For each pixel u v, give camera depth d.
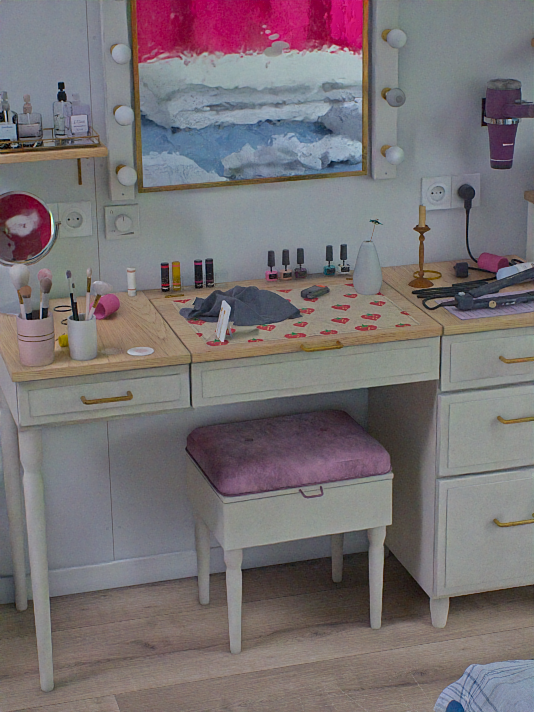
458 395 3.532
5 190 3.594
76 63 3.551
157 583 3.988
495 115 3.766
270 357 3.375
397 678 3.539
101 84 3.581
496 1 3.786
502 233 3.980
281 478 3.523
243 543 3.548
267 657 3.634
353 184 3.827
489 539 3.670
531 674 2.278
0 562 3.872
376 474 3.593
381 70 3.726
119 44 3.472
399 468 3.824
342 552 3.957
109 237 3.687
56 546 3.901
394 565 4.063
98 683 3.537
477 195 3.918
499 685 2.260
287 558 4.080
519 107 3.665
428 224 3.915
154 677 3.558
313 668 3.585
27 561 3.891
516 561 3.710
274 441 3.636
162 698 3.474
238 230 3.781
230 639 3.642
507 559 3.701
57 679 3.556
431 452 3.606
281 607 3.860
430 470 3.624
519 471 3.639
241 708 3.431
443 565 3.659
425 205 3.887
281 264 3.839
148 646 3.690
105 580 3.953
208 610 3.851
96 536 3.923
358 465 3.575
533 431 3.613
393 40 3.630
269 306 3.539
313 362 3.404
